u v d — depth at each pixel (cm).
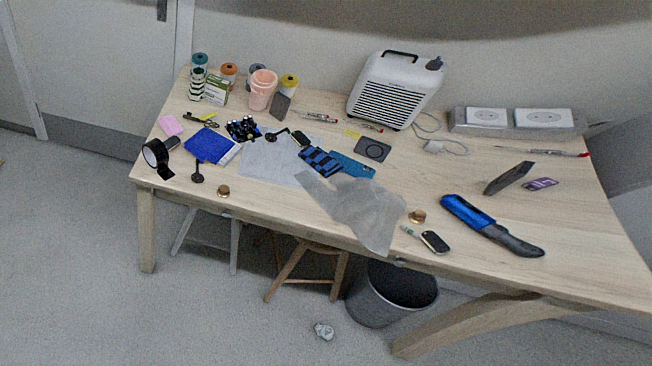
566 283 111.7
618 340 178.1
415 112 135.9
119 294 194.5
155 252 206.6
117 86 200.1
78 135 241.9
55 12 179.7
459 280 124.0
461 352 172.6
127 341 181.4
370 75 134.0
